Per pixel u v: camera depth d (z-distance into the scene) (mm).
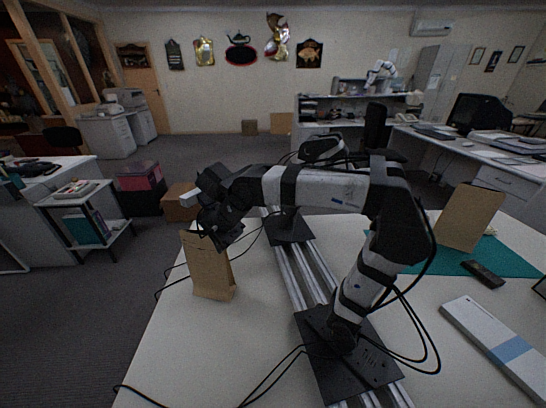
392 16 4520
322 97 2989
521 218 1529
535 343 531
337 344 478
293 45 4703
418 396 447
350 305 391
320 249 828
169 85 4995
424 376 476
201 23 4415
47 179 1495
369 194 254
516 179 1542
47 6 3172
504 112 2235
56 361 1129
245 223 981
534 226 1581
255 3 4118
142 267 1682
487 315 573
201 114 5381
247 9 4327
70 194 1423
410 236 259
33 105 3189
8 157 1816
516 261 758
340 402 418
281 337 551
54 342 1211
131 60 4689
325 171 313
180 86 5018
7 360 1136
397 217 254
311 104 2960
